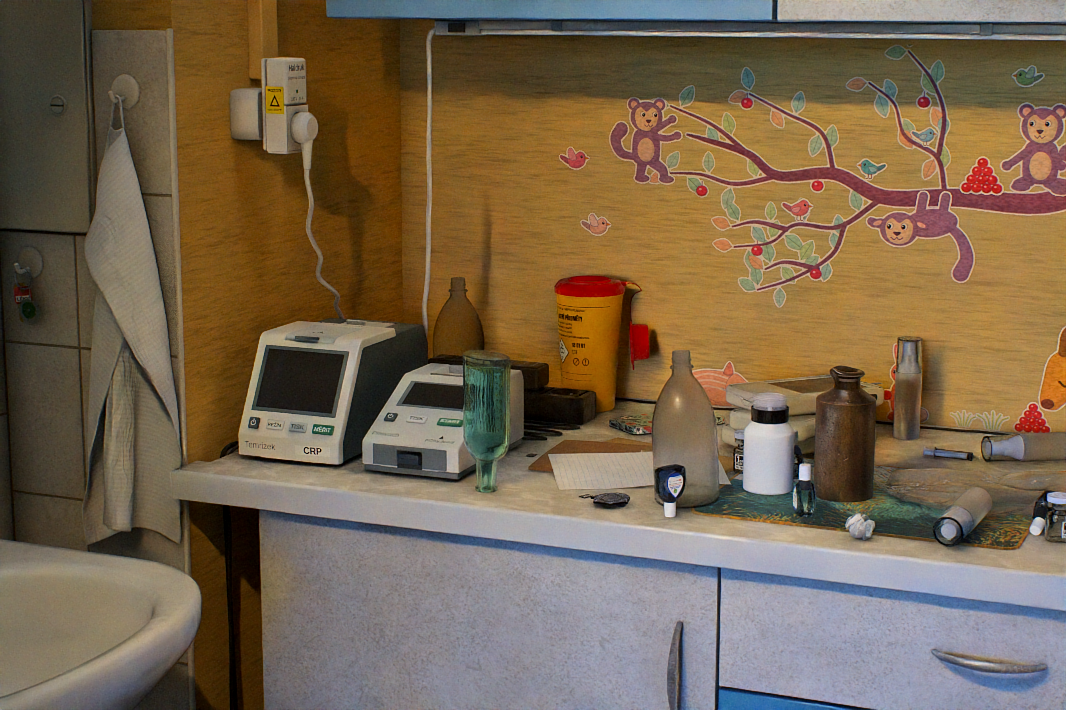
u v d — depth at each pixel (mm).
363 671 2301
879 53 2531
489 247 2814
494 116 2774
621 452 2405
